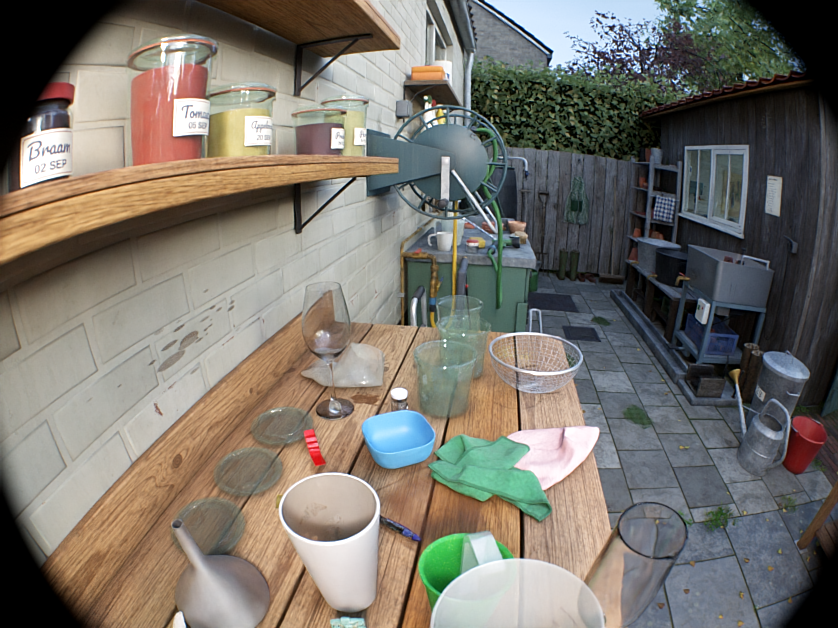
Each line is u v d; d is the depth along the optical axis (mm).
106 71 280
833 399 1837
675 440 1962
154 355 473
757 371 2125
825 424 1847
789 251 2005
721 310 2514
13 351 232
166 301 490
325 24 598
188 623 294
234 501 494
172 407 509
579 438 624
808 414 1998
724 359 2452
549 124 4703
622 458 1869
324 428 673
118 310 396
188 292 542
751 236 2520
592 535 454
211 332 607
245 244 688
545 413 724
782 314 2117
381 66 1313
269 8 473
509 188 3799
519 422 718
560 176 4765
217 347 629
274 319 822
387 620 350
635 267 3958
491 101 4737
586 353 3010
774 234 2179
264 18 513
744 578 1043
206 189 289
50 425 282
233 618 306
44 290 272
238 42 515
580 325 3543
